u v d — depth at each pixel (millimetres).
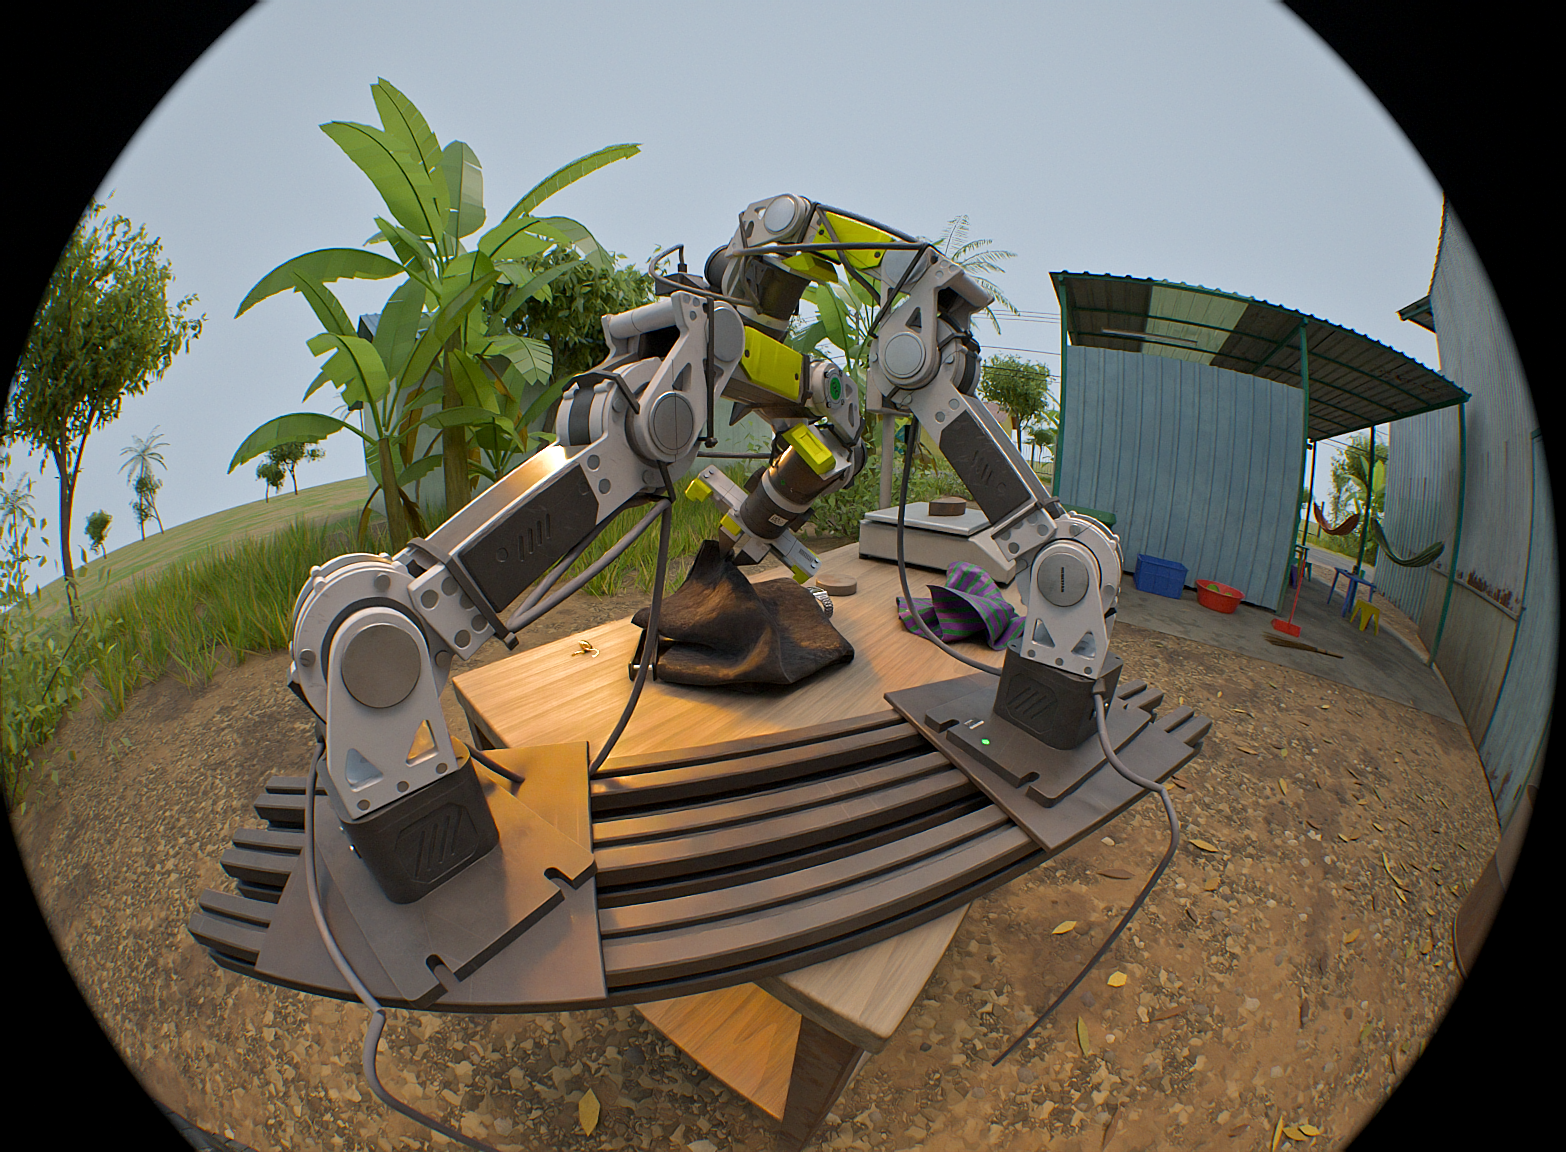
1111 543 271
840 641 559
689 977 192
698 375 272
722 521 509
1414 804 529
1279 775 1076
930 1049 602
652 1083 544
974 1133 416
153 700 1128
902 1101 507
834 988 200
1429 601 1779
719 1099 526
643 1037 634
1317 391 2898
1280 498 2529
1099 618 274
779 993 215
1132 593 3231
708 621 532
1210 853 883
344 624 144
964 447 321
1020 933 826
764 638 500
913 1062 581
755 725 445
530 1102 454
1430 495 1831
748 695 498
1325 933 435
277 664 1804
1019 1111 435
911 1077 552
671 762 328
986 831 263
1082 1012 597
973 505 7829
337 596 144
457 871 193
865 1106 506
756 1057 456
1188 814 1053
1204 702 1648
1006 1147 371
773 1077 427
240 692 1470
